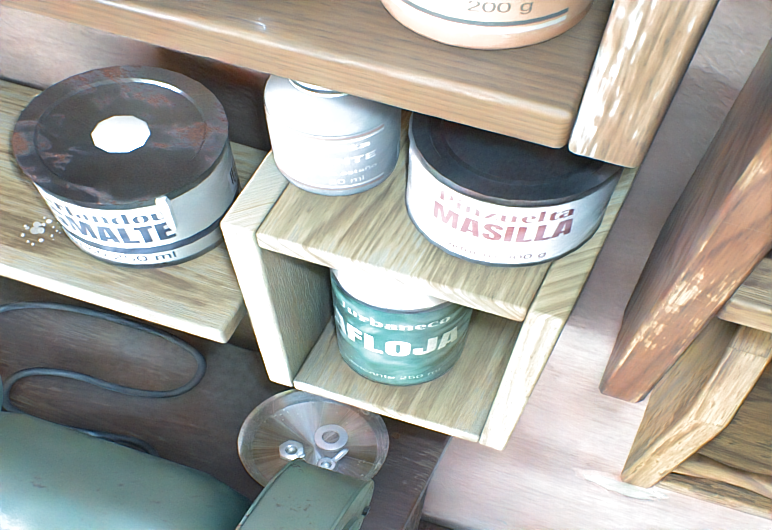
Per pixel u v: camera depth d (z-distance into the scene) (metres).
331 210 0.423
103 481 0.644
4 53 0.558
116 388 0.864
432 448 0.850
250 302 0.497
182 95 0.487
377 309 0.491
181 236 0.502
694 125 0.426
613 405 0.765
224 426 0.856
